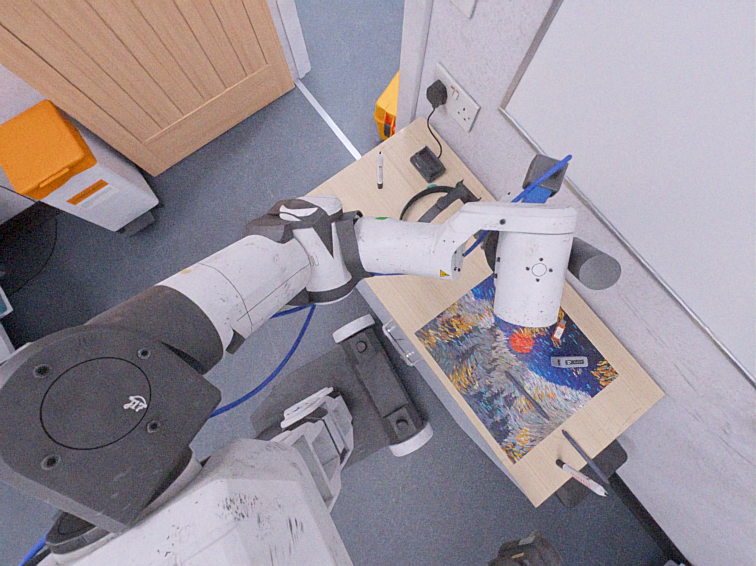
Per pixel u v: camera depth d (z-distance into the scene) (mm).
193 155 1761
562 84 505
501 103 625
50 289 1635
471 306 794
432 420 1503
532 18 493
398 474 1463
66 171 1219
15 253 1672
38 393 174
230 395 1533
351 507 1441
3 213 1561
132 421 204
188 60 1369
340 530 1425
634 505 1413
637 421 965
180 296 268
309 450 658
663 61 383
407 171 862
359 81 1832
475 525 1423
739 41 324
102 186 1385
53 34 1052
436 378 851
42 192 1249
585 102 492
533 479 724
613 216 576
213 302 280
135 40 1200
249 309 312
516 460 730
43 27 1026
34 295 1631
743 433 649
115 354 205
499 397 755
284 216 378
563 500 1025
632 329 735
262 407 1360
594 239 664
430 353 775
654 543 1402
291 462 285
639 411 747
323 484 648
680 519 1129
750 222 410
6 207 1547
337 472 717
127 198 1514
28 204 1600
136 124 1453
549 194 420
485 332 782
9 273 1639
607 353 771
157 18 1187
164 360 226
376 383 1351
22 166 1209
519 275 322
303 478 279
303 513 232
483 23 570
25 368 172
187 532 192
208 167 1747
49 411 176
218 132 1751
